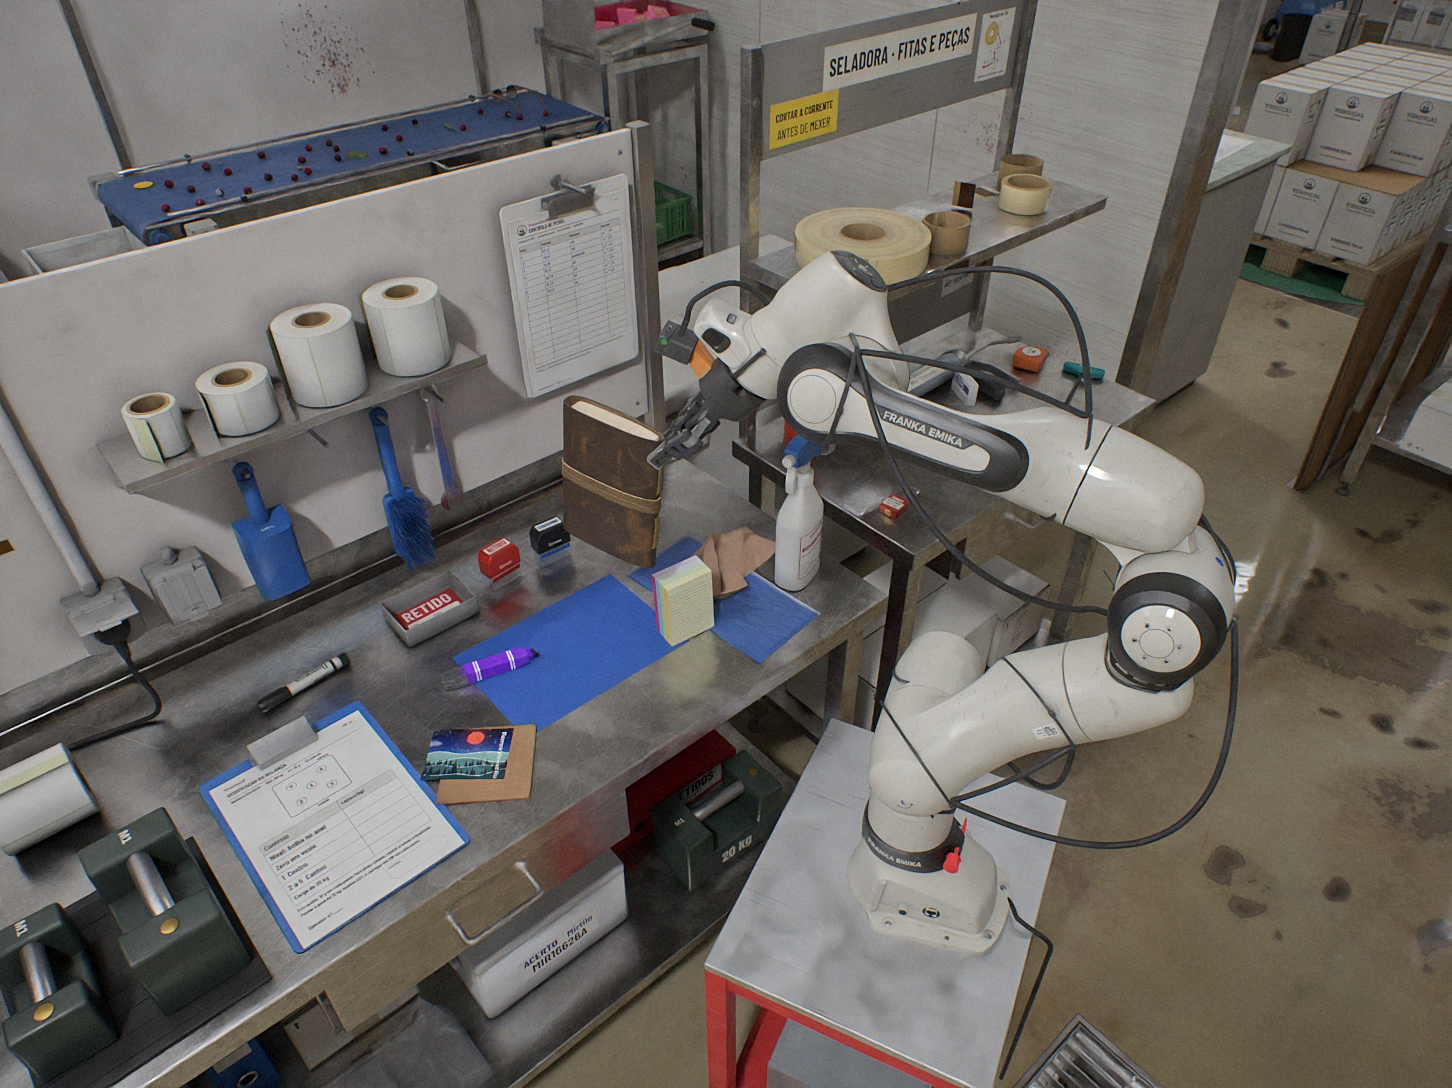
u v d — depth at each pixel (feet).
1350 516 10.503
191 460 3.934
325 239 4.326
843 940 4.361
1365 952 6.729
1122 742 8.136
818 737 7.465
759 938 4.368
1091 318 10.604
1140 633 3.014
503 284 5.028
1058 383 7.082
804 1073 5.113
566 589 5.366
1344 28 20.731
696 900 6.164
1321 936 6.819
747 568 5.480
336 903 3.902
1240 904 7.006
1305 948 6.751
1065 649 3.506
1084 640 3.510
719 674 4.879
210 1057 3.531
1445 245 10.240
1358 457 10.492
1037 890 4.551
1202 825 7.515
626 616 5.200
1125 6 9.004
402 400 4.959
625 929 6.014
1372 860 7.281
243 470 4.355
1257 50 25.956
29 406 3.871
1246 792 7.751
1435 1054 6.208
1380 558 9.964
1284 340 13.575
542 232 4.940
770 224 13.816
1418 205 14.557
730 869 6.333
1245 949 6.746
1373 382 10.036
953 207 6.347
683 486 6.105
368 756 4.466
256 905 3.912
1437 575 9.762
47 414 3.927
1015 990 4.187
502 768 4.415
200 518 4.551
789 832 4.792
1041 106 10.026
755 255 5.713
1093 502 3.123
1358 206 14.108
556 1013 5.617
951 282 7.232
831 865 4.651
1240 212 10.911
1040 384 7.071
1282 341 13.552
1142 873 7.197
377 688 4.806
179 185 10.213
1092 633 9.128
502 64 13.501
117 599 4.301
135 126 11.047
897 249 5.433
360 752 4.483
